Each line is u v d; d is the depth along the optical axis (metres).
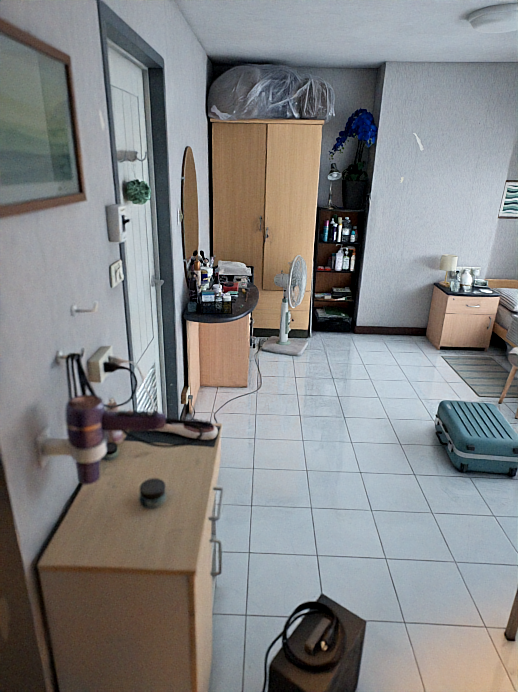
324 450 2.827
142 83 2.226
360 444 2.896
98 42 1.410
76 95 1.258
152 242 2.497
